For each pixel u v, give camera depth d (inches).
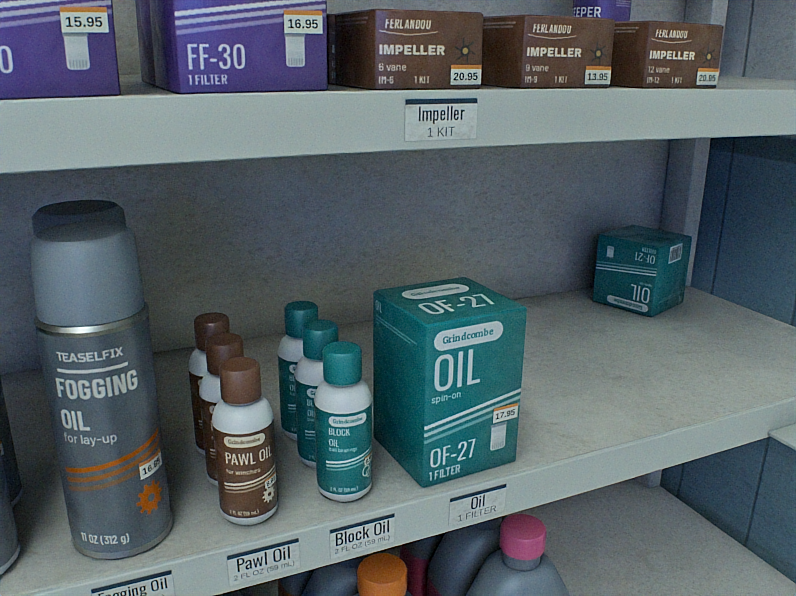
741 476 40.36
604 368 29.07
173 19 14.67
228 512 19.04
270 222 30.60
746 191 37.74
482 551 26.65
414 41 16.90
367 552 20.19
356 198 31.89
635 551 37.71
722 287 40.03
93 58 14.27
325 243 31.93
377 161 31.77
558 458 22.63
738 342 31.78
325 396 19.35
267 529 19.12
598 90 18.75
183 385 27.19
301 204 30.93
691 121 20.35
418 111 16.81
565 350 30.77
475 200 34.42
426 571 29.21
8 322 27.44
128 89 17.17
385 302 21.41
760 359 30.02
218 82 15.35
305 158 30.39
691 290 38.67
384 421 22.71
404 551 29.92
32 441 23.12
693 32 20.18
